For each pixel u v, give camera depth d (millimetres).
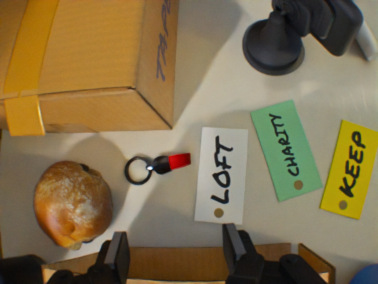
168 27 331
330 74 347
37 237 358
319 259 205
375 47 322
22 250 357
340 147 328
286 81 353
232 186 337
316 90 346
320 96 344
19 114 255
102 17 249
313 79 349
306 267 130
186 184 346
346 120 334
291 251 315
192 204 340
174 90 369
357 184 317
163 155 356
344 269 302
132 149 362
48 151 378
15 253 358
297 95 348
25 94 246
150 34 266
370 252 301
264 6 376
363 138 326
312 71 351
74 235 308
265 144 341
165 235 338
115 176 359
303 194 326
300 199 325
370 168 318
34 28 260
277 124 343
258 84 357
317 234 315
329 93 343
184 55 377
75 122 323
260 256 143
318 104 343
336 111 338
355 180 318
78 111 283
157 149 358
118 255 152
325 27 271
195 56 375
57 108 273
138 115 298
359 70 343
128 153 362
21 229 363
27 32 260
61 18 257
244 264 138
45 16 261
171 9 344
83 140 374
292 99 348
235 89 359
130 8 247
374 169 319
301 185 327
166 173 348
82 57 244
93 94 242
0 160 388
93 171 353
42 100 251
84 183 314
